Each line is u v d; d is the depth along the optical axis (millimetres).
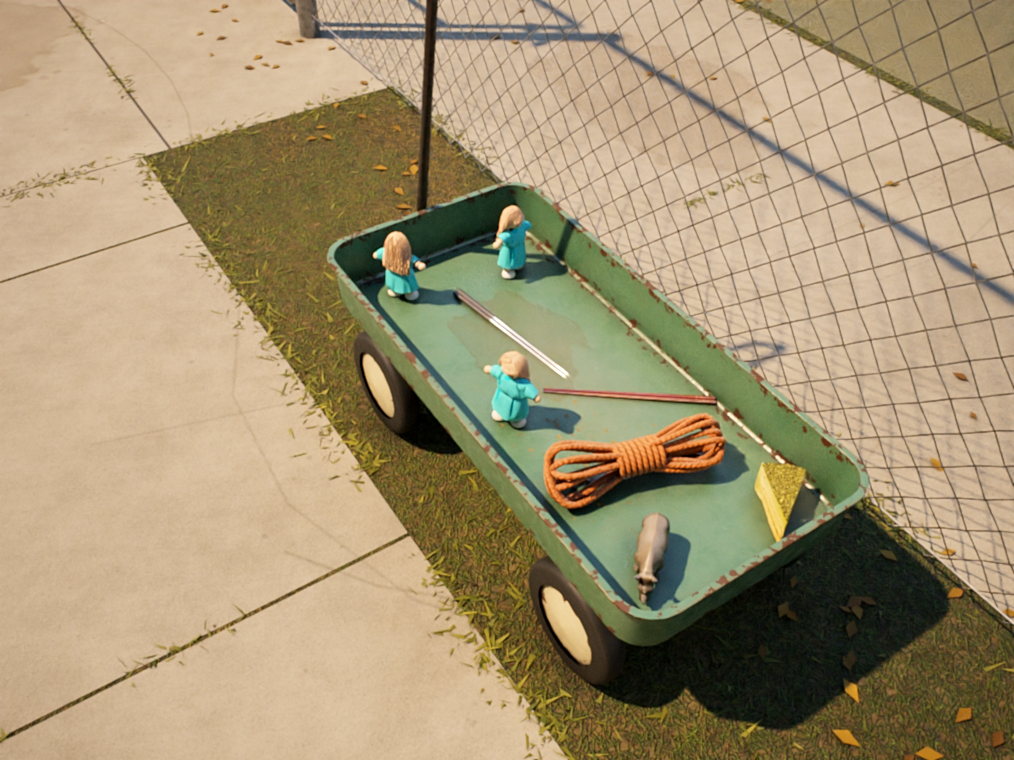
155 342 1819
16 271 1961
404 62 2659
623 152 2350
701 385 1479
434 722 1294
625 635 1149
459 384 1473
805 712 1318
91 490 1562
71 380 1741
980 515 1571
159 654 1356
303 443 1646
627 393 1459
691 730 1296
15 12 2824
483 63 2668
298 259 2014
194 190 2187
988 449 1676
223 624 1392
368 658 1359
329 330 1857
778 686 1345
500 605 1428
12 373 1750
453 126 2217
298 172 2251
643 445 1308
